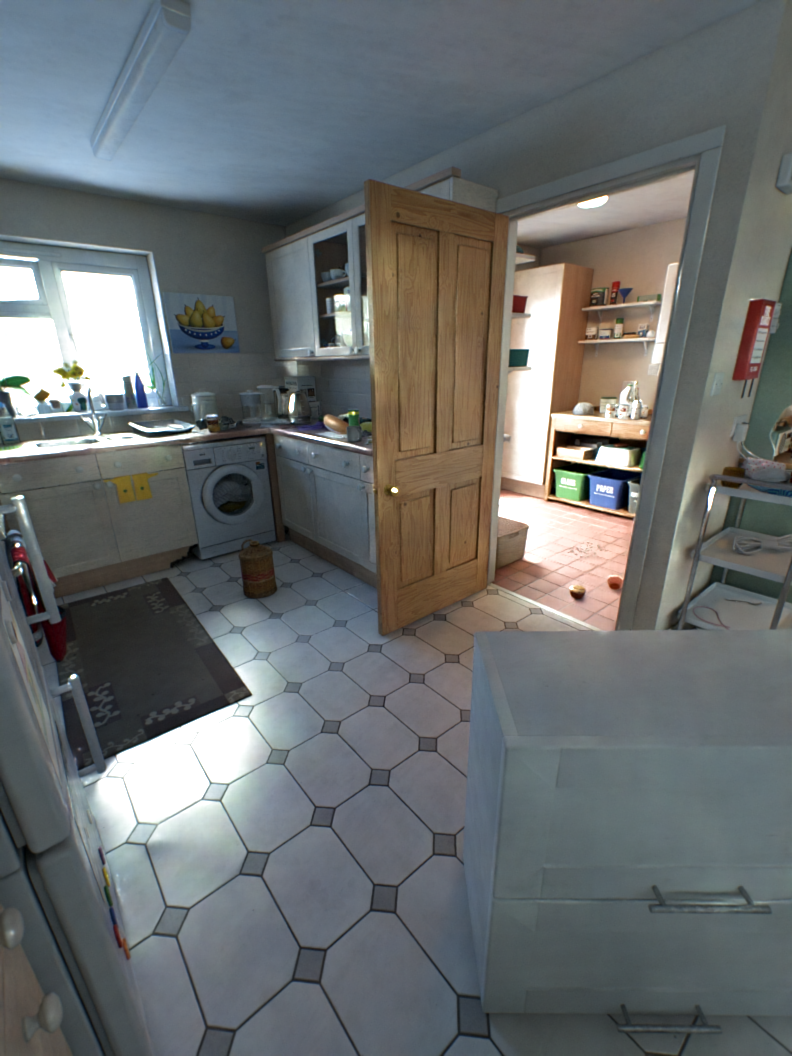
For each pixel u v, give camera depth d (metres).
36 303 3.019
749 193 1.589
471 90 1.888
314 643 2.405
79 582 2.979
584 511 4.372
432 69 1.747
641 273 4.021
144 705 1.980
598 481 4.271
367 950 1.148
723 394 1.935
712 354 1.750
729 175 1.592
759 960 0.961
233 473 3.368
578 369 4.578
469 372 2.348
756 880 0.867
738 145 1.557
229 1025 1.023
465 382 2.348
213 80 1.788
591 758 0.771
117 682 2.127
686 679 0.918
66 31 1.511
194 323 3.470
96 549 2.952
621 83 1.768
